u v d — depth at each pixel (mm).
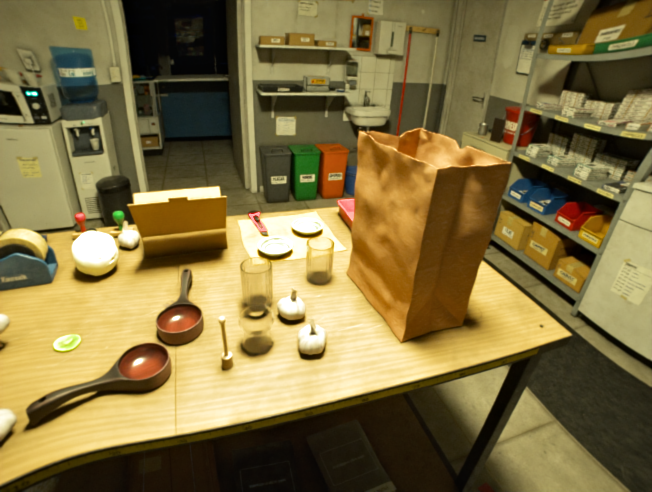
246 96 3337
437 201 584
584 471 1389
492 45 3169
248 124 3448
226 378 632
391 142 772
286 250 971
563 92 2397
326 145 3685
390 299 750
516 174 2731
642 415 1628
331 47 3088
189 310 755
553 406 1630
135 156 3277
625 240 1836
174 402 583
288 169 3448
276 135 3584
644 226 1751
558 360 1890
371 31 3369
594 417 1587
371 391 623
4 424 502
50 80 2796
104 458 512
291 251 1014
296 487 1052
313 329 666
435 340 736
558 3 2479
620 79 2175
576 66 2389
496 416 915
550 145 2566
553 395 1686
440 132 4000
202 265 936
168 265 929
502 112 3117
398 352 703
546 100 2662
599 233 2209
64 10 2640
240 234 1090
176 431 538
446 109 3888
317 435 1210
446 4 3450
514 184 2678
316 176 3572
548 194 2563
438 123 4009
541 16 2593
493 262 2769
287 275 913
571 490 1328
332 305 817
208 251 997
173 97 4922
